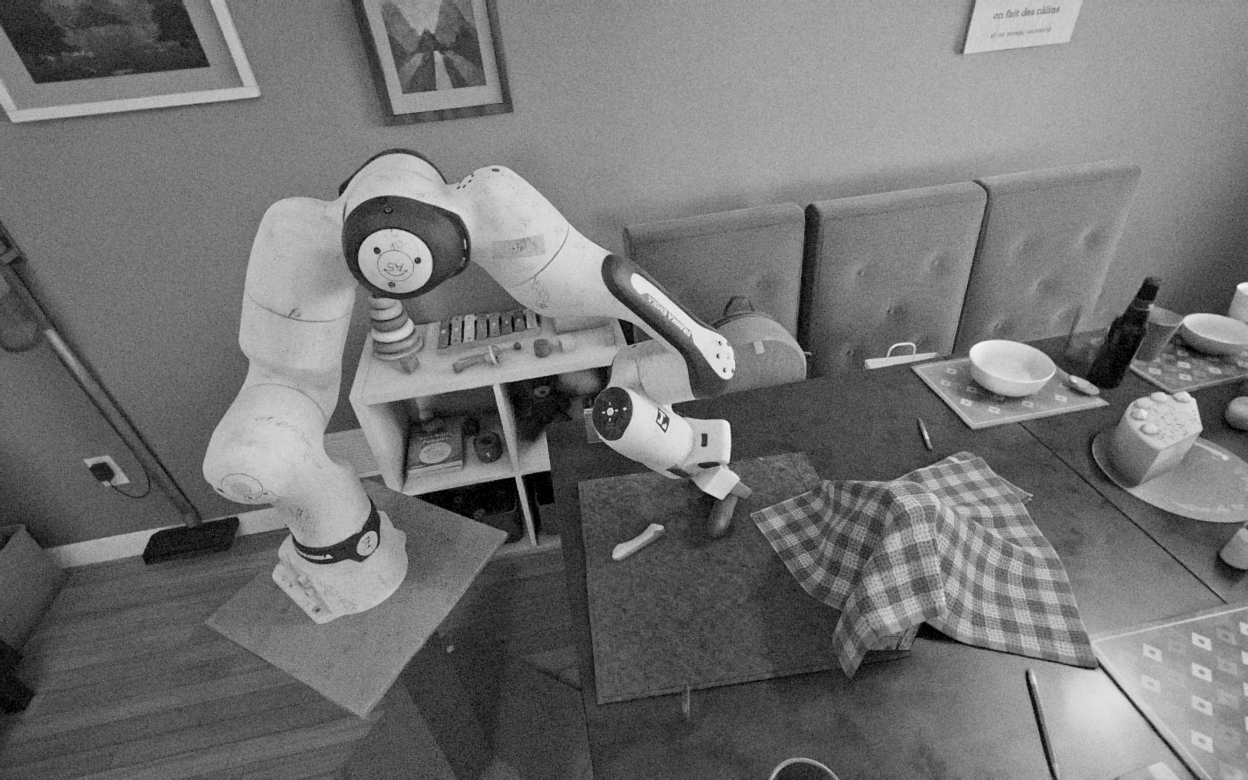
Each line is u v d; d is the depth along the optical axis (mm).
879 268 1509
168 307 1581
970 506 976
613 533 1002
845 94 1597
